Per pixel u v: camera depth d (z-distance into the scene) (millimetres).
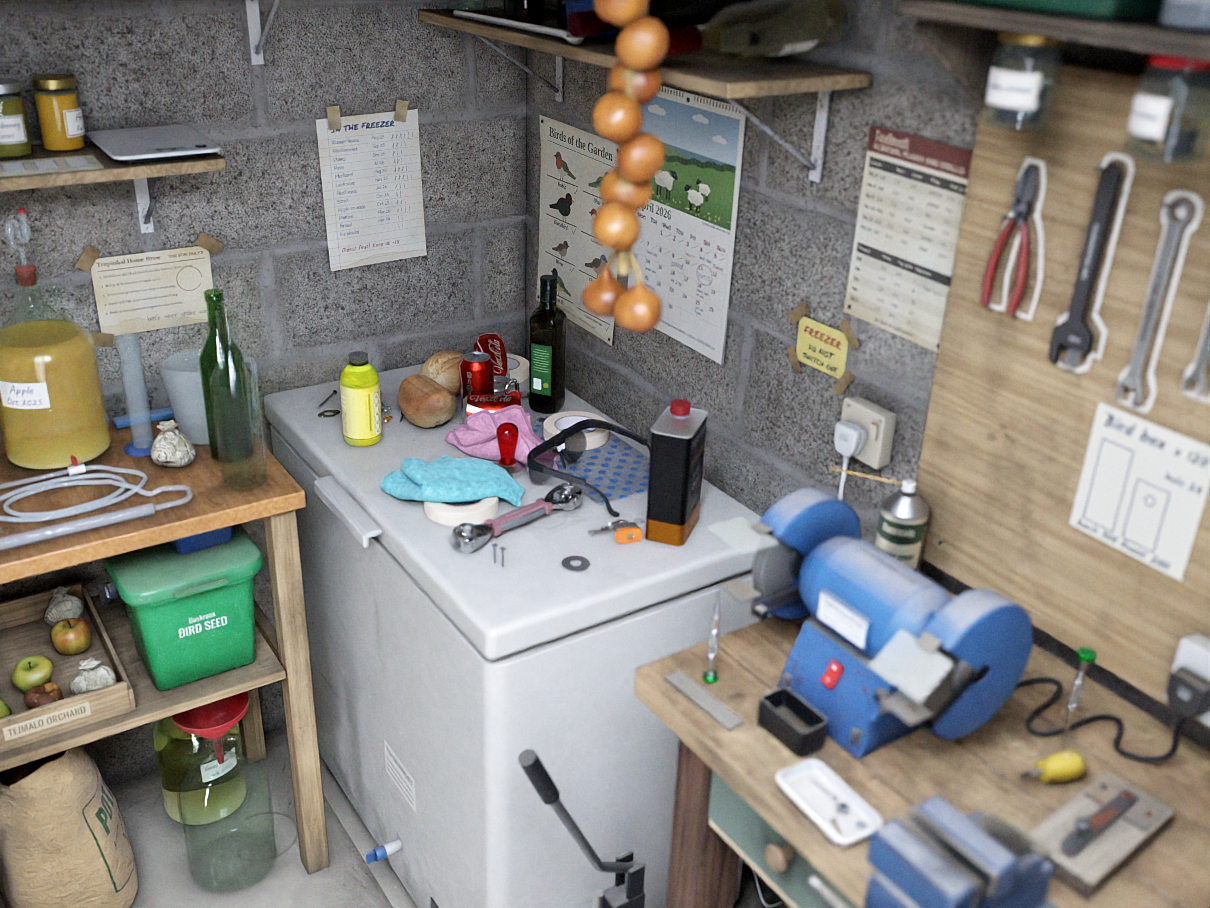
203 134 2088
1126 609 1398
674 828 1602
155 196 1982
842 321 1774
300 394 2312
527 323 2630
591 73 2199
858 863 1209
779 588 1469
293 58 2123
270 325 2299
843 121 1689
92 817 2087
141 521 1827
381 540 1897
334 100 2196
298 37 2114
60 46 1909
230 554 1996
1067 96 1315
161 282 2146
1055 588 1479
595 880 1961
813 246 1797
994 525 1541
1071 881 1183
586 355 2441
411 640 1893
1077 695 1342
